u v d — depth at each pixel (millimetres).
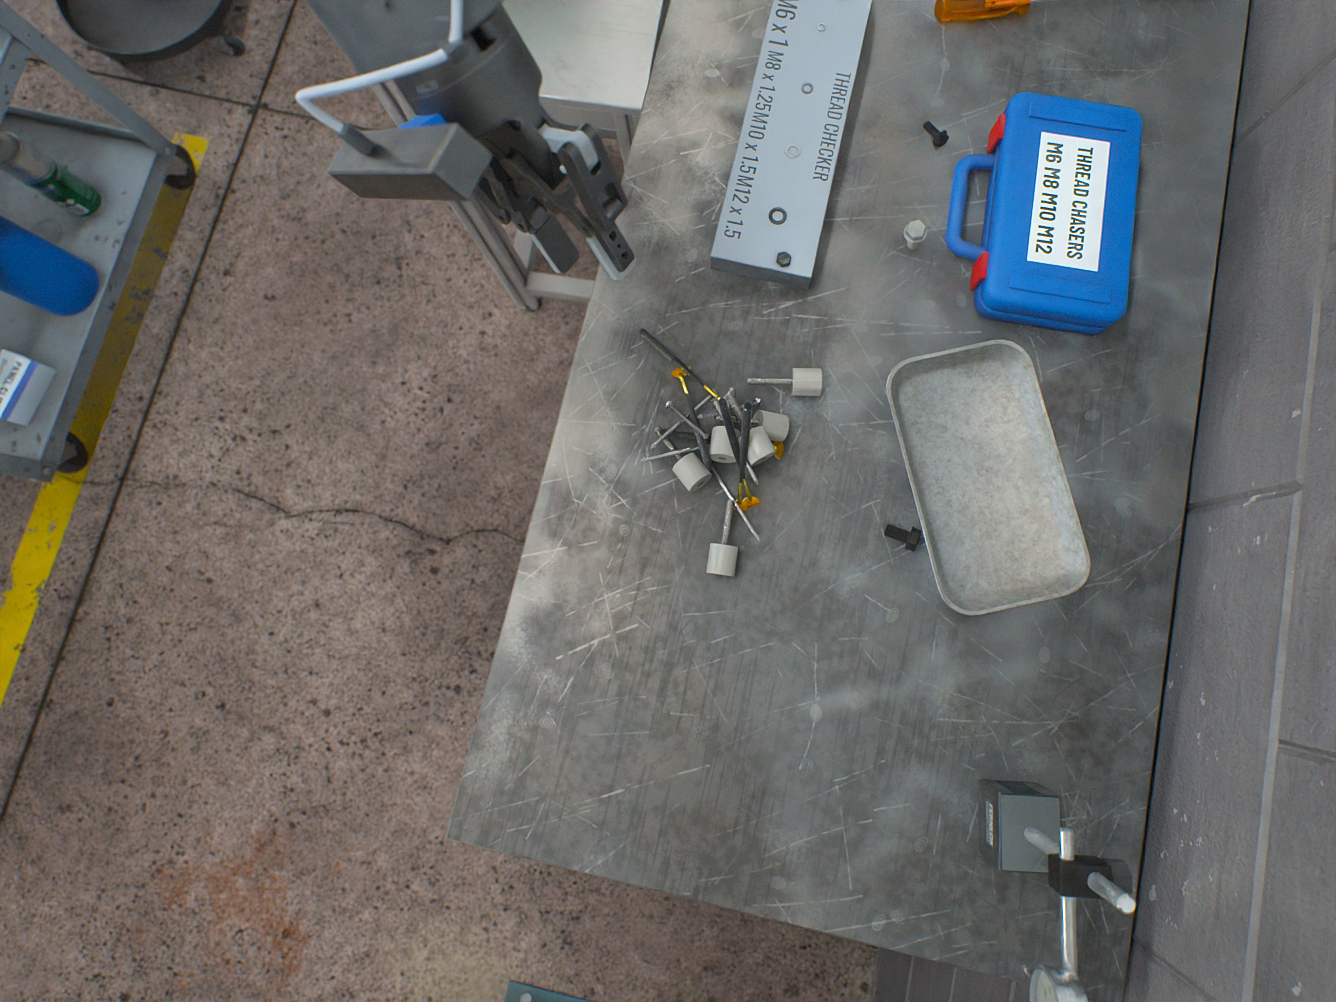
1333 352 640
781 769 724
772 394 785
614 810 718
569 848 713
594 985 1512
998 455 760
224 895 1543
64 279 1540
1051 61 847
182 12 1773
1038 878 707
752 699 735
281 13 1881
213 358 1733
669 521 764
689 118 838
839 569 755
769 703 734
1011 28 855
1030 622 746
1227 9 857
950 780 721
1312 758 571
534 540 761
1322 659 580
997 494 754
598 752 727
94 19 1771
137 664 1620
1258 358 737
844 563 756
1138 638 742
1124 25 854
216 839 1561
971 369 774
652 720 732
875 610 748
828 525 762
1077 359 790
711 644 743
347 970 1519
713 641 744
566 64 964
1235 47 849
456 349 1734
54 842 1561
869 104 840
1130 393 784
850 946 1522
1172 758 734
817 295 803
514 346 1735
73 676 1617
